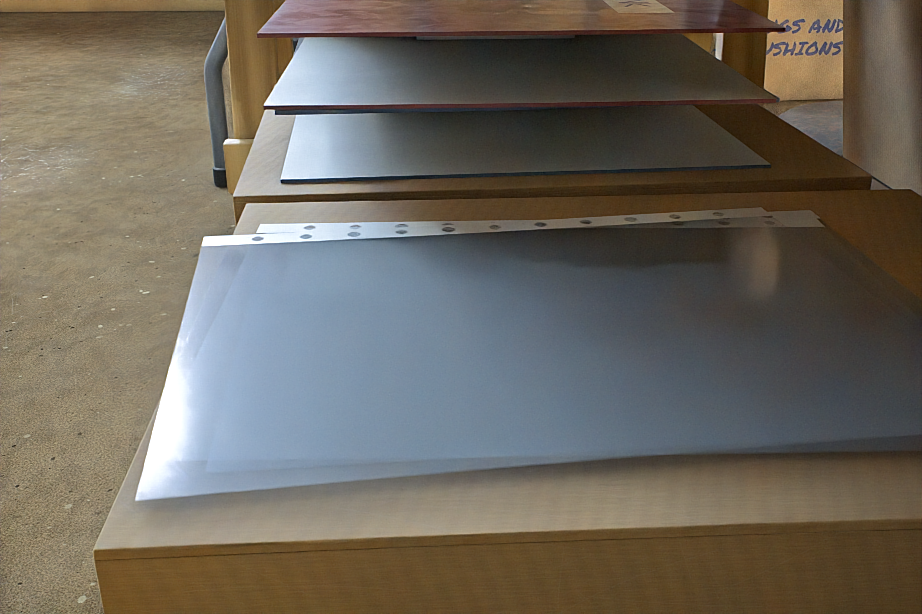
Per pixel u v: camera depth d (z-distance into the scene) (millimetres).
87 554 686
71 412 860
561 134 714
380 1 708
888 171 977
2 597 648
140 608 302
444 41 804
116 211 1342
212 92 1382
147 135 1703
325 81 665
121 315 1040
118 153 1601
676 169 639
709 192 622
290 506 311
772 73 1902
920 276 478
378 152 672
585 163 647
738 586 312
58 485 761
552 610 312
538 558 303
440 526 302
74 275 1139
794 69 1903
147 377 917
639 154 666
